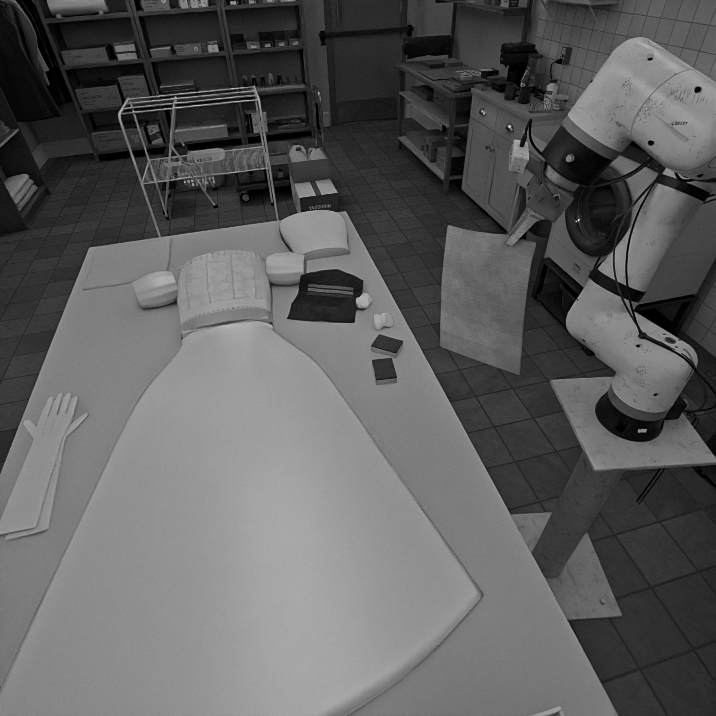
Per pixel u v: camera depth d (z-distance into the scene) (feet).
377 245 11.735
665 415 3.468
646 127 1.981
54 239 12.620
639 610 5.175
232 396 3.985
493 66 13.481
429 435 3.626
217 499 3.242
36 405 3.999
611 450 3.510
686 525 5.910
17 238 12.757
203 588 2.786
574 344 8.646
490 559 2.879
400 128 16.760
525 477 6.540
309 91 17.516
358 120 20.000
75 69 16.414
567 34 10.283
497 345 3.253
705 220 6.944
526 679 2.395
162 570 2.875
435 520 3.088
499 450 6.899
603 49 9.376
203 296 4.713
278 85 17.628
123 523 3.126
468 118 13.186
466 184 13.265
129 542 3.020
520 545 2.939
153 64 16.830
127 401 4.003
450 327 3.511
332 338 4.562
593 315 3.546
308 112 19.301
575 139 2.255
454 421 3.723
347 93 19.190
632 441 3.566
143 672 2.459
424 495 3.232
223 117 18.637
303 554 2.928
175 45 15.917
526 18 11.311
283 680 2.416
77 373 4.294
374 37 18.092
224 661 2.490
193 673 2.451
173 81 17.409
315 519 3.106
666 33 7.943
